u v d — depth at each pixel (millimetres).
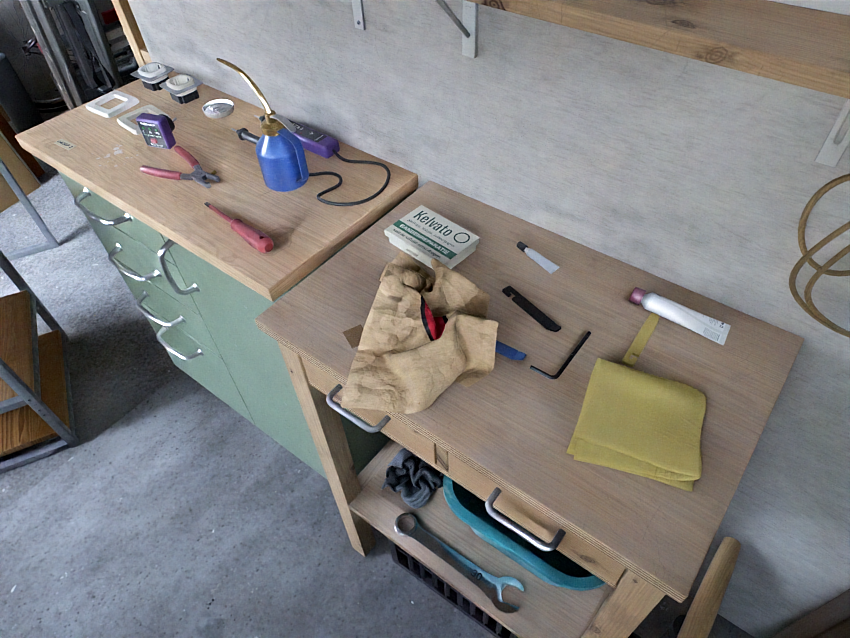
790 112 628
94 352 1973
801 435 896
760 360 762
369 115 1039
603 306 831
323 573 1476
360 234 1008
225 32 1142
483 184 974
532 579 1151
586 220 889
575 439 687
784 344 778
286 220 978
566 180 865
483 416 717
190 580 1474
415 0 829
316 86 1078
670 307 799
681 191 763
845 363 774
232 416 1791
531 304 832
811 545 1038
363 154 1102
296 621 1404
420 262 902
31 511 1606
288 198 1018
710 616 818
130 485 1649
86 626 1409
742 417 706
